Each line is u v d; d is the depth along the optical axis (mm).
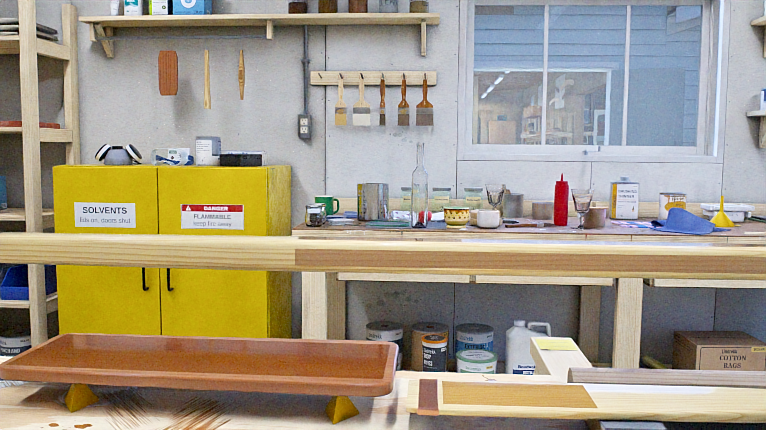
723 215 2616
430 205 3021
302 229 2433
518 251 1219
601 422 866
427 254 1231
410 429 915
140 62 3076
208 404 997
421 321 3096
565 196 2579
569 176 2987
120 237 1282
